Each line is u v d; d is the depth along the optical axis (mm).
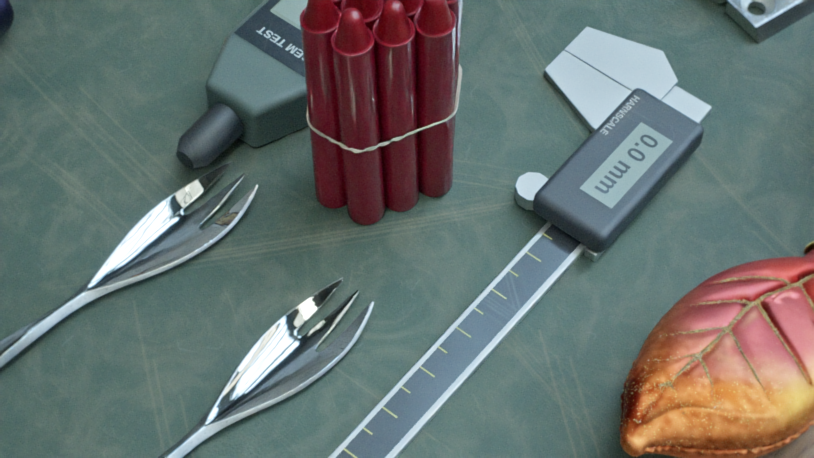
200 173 641
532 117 657
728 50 676
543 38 678
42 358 599
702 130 638
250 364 595
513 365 600
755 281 590
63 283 615
